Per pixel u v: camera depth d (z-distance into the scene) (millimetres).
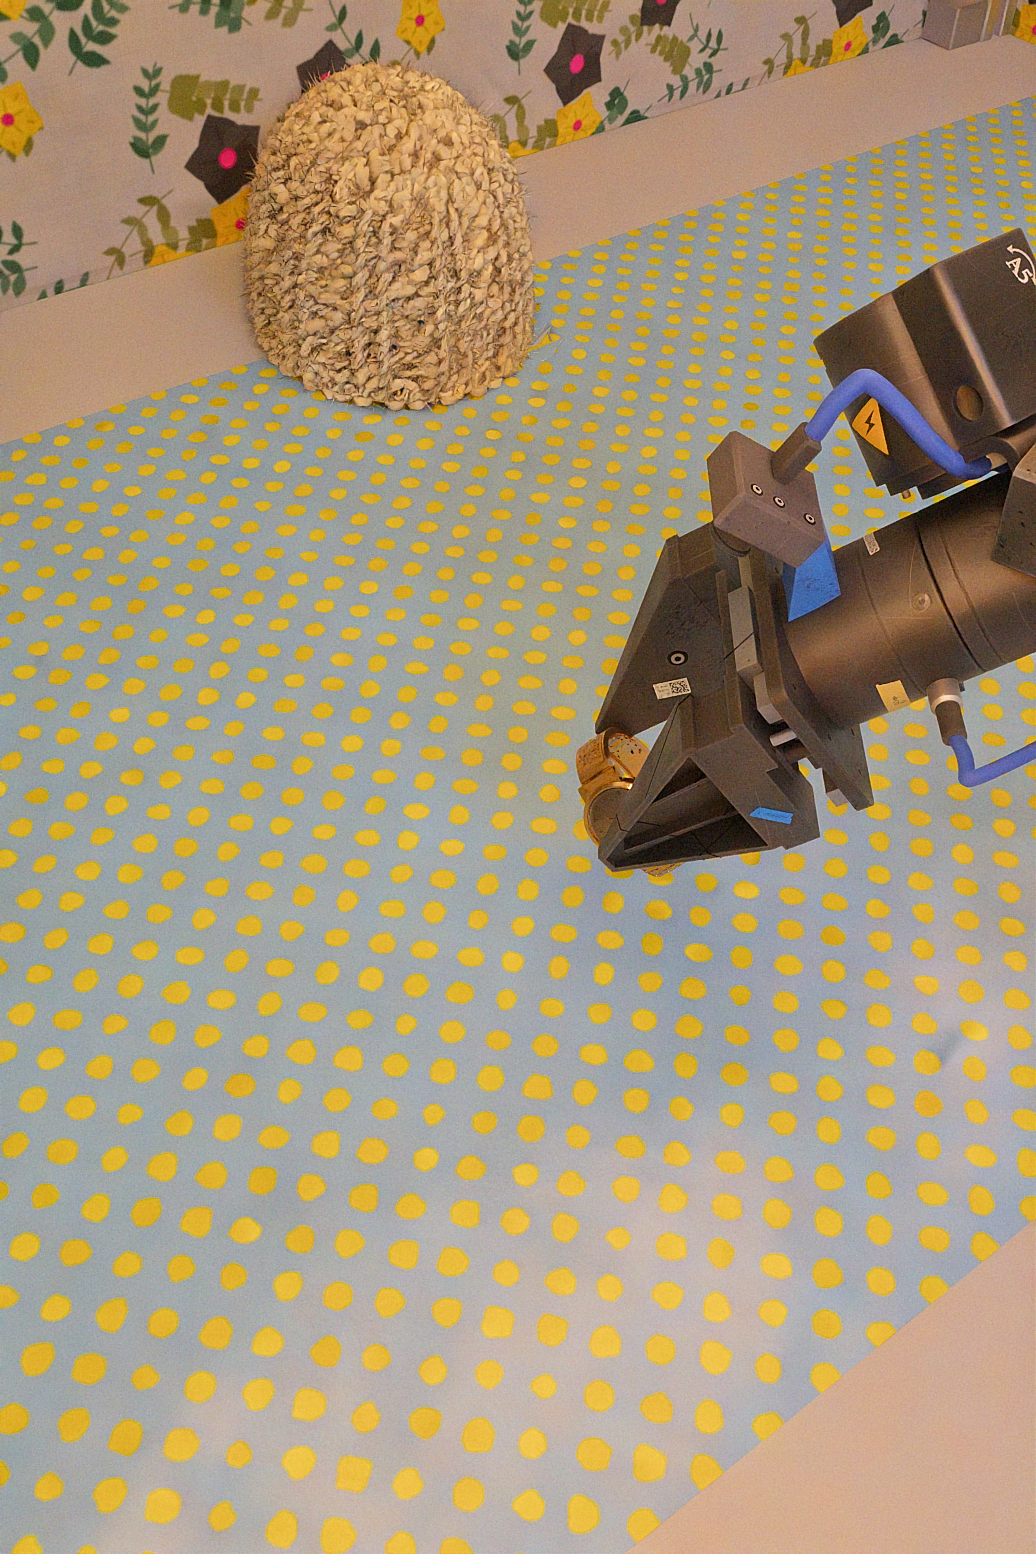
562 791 669
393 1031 579
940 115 1195
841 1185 538
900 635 484
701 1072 570
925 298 446
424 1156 542
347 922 615
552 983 597
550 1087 564
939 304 443
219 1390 482
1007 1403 487
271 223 857
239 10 919
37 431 857
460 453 850
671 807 543
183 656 726
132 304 958
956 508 481
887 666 491
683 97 1185
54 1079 561
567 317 958
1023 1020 590
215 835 646
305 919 616
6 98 867
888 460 477
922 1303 508
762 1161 544
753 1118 557
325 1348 493
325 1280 509
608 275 998
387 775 674
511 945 609
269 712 700
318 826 652
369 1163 540
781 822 514
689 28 1145
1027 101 1216
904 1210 532
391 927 614
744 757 488
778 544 466
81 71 884
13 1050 569
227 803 660
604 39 1102
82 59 880
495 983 596
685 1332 499
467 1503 460
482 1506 460
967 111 1202
